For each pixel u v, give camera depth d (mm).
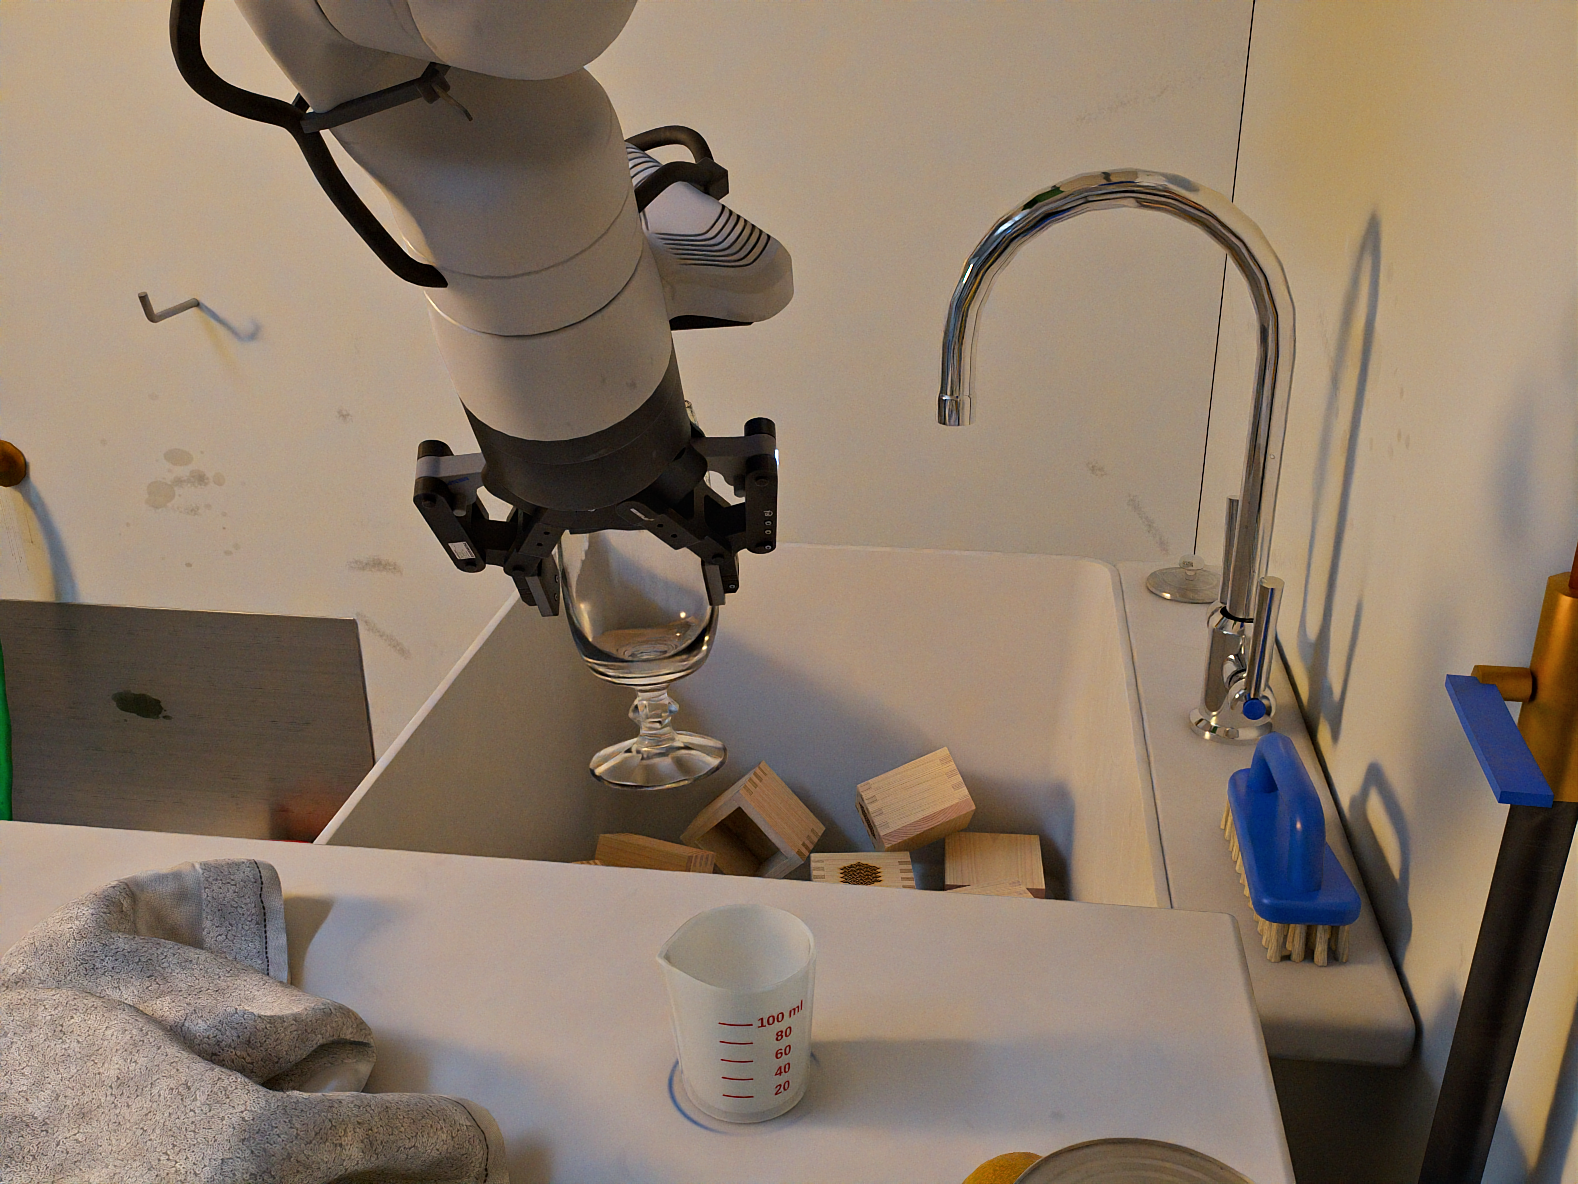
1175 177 858
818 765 1373
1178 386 1561
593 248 425
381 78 390
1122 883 957
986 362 1579
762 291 491
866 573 1303
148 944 585
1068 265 1528
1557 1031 559
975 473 1629
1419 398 786
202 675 1868
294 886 688
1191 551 1629
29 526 1824
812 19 1469
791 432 1640
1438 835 716
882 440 1629
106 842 724
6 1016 506
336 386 1694
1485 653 661
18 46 1592
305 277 1648
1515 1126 596
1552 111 613
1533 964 513
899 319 1574
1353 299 946
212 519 1785
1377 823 826
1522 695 479
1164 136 1466
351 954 641
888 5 1455
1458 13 751
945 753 1276
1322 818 752
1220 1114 550
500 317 435
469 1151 507
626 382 474
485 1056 581
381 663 1831
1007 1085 565
